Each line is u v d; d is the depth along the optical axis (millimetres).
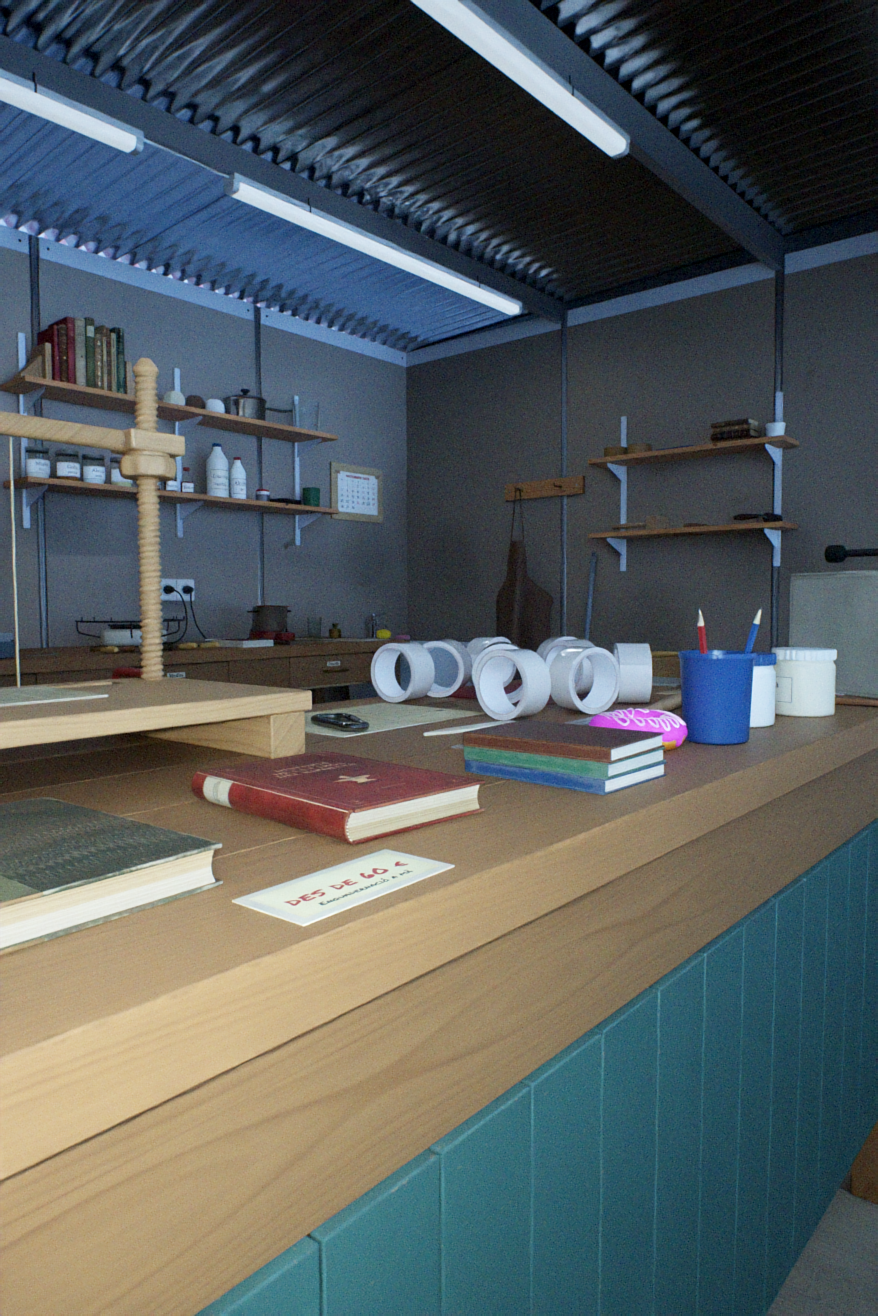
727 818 775
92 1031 318
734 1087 903
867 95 2412
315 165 2764
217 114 2471
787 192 2990
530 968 612
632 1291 740
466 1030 558
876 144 2673
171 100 2375
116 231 3156
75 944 393
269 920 423
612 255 3516
